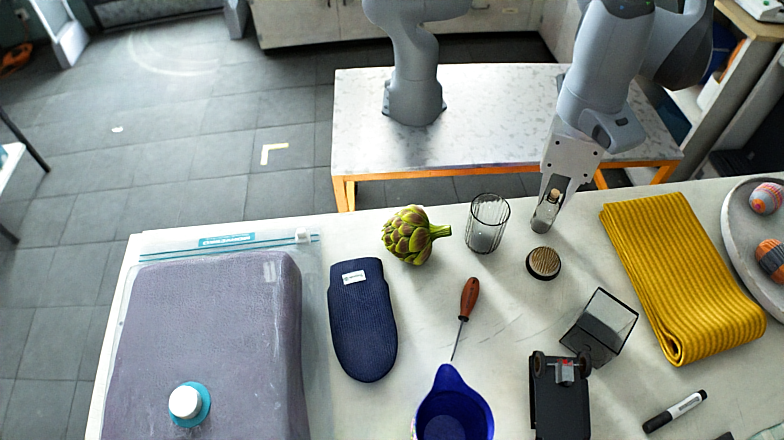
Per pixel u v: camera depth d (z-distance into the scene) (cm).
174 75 234.2
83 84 236.2
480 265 71.4
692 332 56.4
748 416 52.5
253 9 210.8
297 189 178.2
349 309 64.6
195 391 48.4
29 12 251.3
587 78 48.7
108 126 209.2
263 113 208.9
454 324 65.1
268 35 224.6
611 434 53.5
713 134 126.0
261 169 185.7
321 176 182.2
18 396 122.8
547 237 74.3
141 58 249.0
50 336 137.5
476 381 59.6
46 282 151.7
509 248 73.2
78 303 146.2
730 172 122.0
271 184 180.2
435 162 104.7
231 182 181.6
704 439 51.5
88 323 141.3
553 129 57.6
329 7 212.3
